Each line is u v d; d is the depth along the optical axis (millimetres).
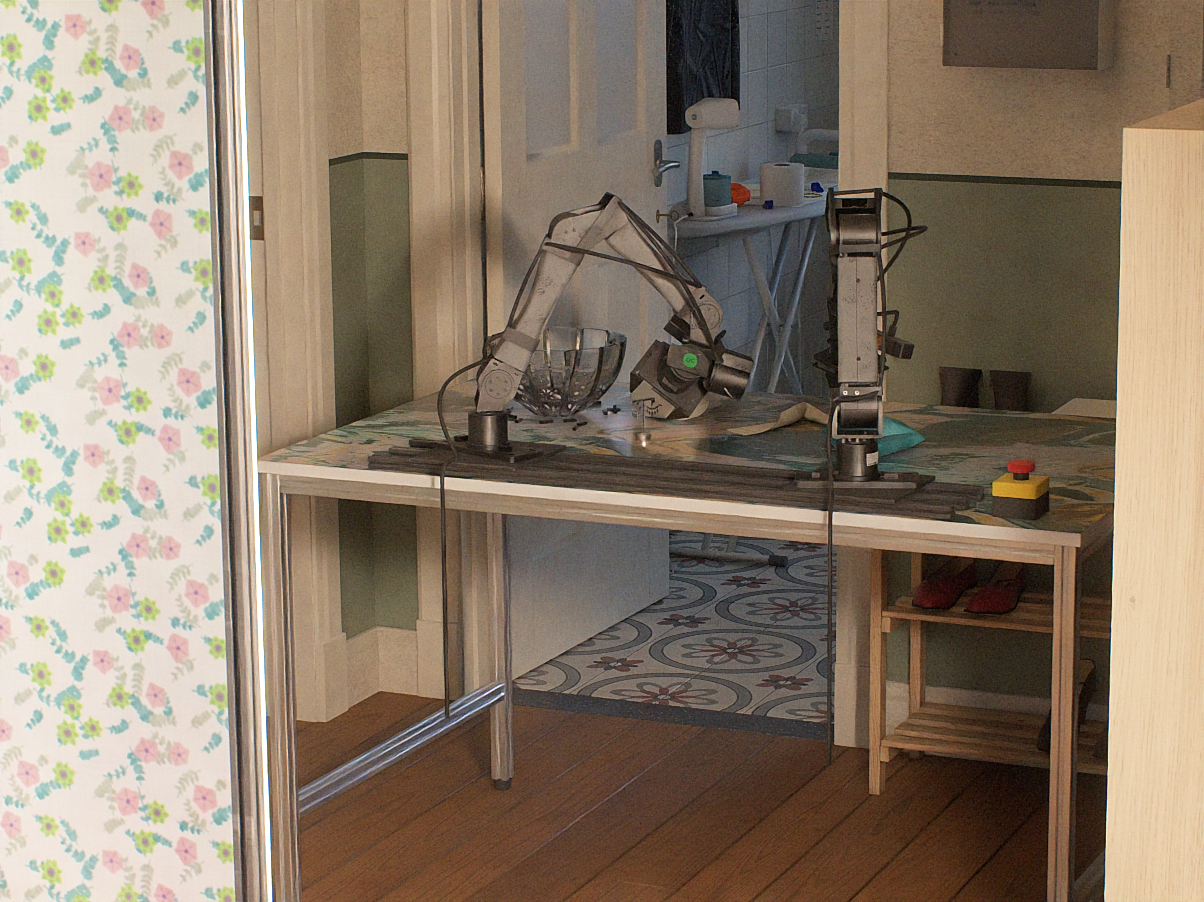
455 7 6292
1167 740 3513
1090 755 5790
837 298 4738
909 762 6096
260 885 2470
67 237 2438
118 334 2435
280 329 6252
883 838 5646
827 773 6032
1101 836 5642
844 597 6157
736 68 7984
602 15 6848
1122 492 3479
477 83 6410
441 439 5033
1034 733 5912
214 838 2489
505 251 6487
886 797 5881
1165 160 3387
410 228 6394
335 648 6418
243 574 2406
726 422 5336
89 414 2461
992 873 5452
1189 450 3438
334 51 6276
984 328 5944
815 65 8898
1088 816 5755
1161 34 5696
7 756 2559
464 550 6514
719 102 7470
